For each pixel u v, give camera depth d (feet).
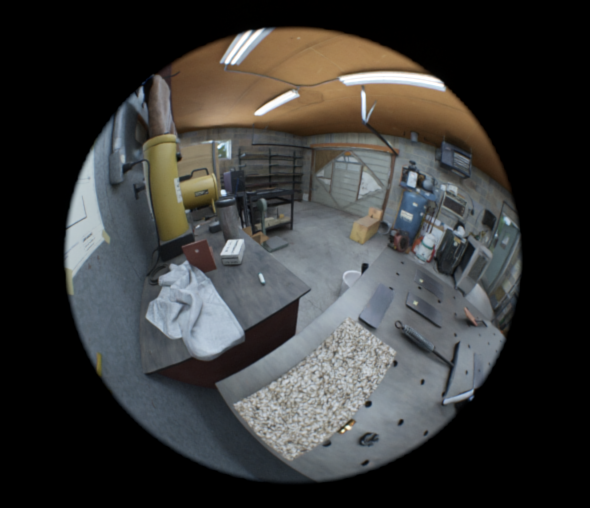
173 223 1.259
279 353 0.689
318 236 8.444
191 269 1.103
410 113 2.338
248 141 9.816
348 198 12.745
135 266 0.854
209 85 1.653
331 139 10.730
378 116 4.271
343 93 3.015
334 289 4.911
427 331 0.668
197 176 3.734
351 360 0.484
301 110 5.773
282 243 7.169
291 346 0.731
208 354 0.603
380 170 8.974
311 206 14.563
